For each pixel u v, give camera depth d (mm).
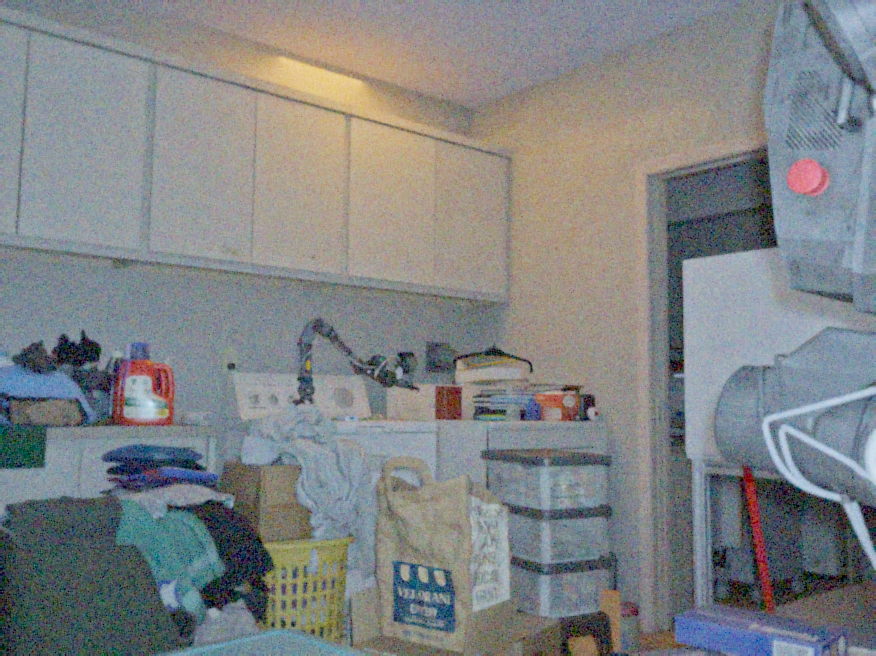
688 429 2963
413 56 4101
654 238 3832
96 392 3379
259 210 3535
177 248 3294
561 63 4165
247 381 3683
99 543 2186
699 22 3662
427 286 4121
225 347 3749
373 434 3400
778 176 832
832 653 1884
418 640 2179
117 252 3164
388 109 4429
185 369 3623
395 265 3977
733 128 3496
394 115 4452
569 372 4108
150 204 3241
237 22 3754
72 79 3079
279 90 3621
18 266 3224
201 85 3404
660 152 3776
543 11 3612
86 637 1947
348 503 2852
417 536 2158
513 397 3759
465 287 4253
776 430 852
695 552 2925
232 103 3487
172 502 2409
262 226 3539
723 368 2871
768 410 855
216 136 3431
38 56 3009
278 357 3915
